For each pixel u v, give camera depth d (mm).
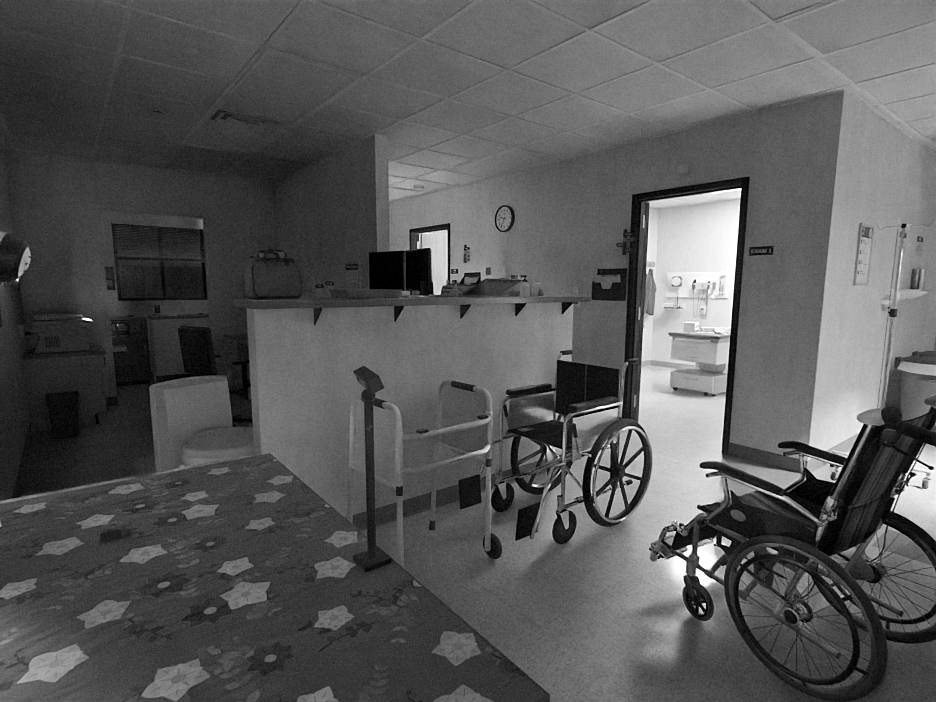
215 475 1528
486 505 2453
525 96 3467
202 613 887
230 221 6162
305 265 5782
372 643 815
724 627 2019
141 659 777
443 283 7892
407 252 4141
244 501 1346
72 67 3043
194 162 5368
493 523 2893
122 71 3097
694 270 8003
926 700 1667
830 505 1608
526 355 3448
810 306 3573
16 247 1086
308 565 1040
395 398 2846
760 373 3868
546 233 5443
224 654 789
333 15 2440
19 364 4180
